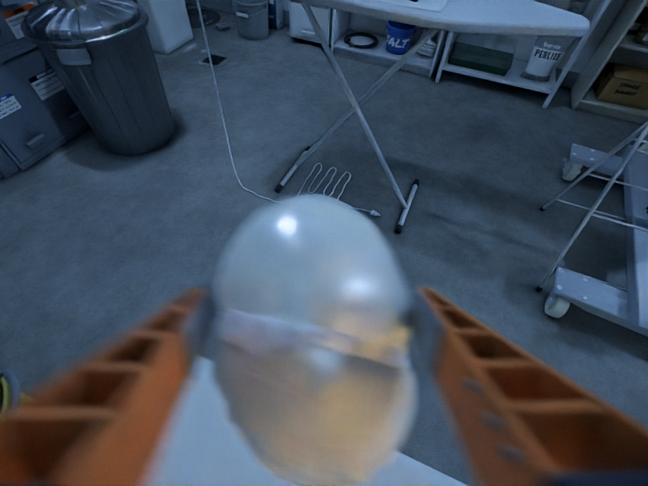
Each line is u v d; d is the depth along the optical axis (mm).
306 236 99
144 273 1405
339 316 91
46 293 1333
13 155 1680
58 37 1354
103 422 60
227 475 306
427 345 103
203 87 2306
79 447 64
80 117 1888
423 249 1535
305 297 90
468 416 78
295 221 103
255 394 95
